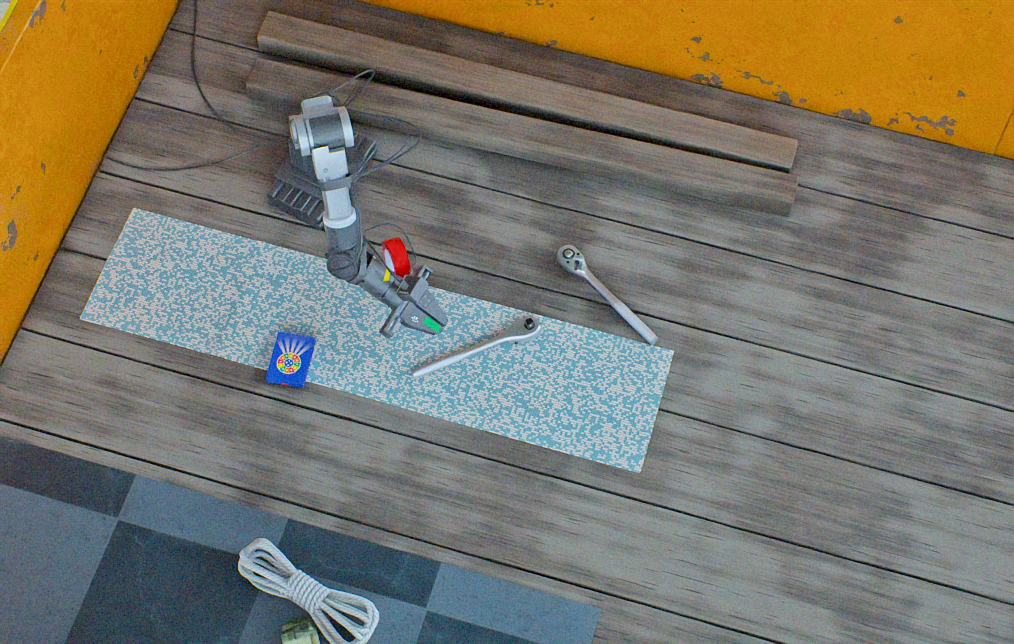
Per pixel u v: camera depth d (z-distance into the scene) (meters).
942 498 3.044
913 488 3.053
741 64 3.392
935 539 3.007
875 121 3.419
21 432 3.108
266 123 3.433
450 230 3.312
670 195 3.350
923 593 2.960
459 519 3.026
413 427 3.111
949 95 3.287
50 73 3.062
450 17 3.540
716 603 2.952
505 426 3.110
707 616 2.941
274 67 3.436
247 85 3.420
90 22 3.174
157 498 3.044
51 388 3.150
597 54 3.500
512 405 3.129
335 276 3.079
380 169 3.379
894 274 3.264
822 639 2.921
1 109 2.910
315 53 3.466
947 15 3.104
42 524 3.021
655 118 3.376
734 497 3.045
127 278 3.260
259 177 3.370
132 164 3.385
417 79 3.437
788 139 3.351
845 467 3.073
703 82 3.476
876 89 3.336
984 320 3.216
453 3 3.498
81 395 3.143
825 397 3.140
